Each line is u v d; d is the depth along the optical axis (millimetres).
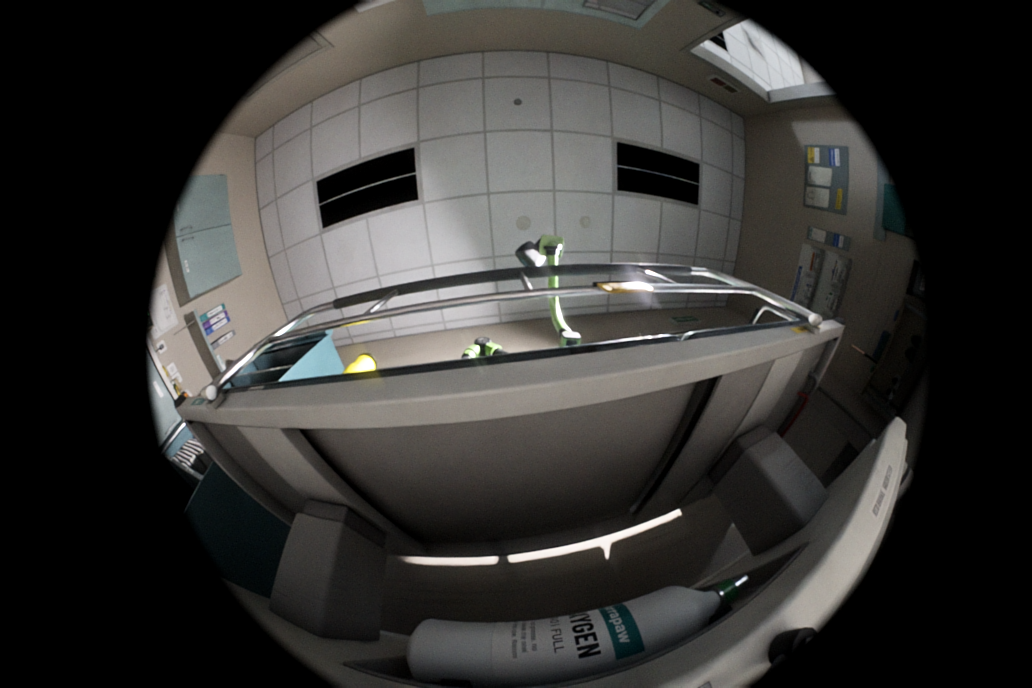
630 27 610
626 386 247
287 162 1008
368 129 1170
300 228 1427
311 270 1679
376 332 2191
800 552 111
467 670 91
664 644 104
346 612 157
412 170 1504
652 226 2120
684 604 141
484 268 2104
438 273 2042
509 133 1493
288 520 398
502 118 1405
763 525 281
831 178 753
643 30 610
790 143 1001
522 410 238
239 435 235
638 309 2611
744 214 2085
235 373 212
